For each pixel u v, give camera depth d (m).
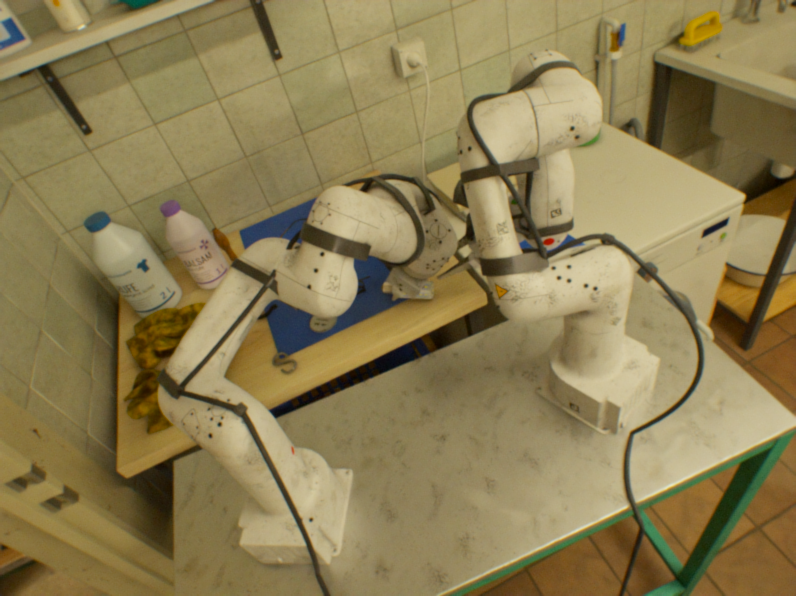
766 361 1.716
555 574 1.413
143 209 1.239
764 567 1.310
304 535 0.577
